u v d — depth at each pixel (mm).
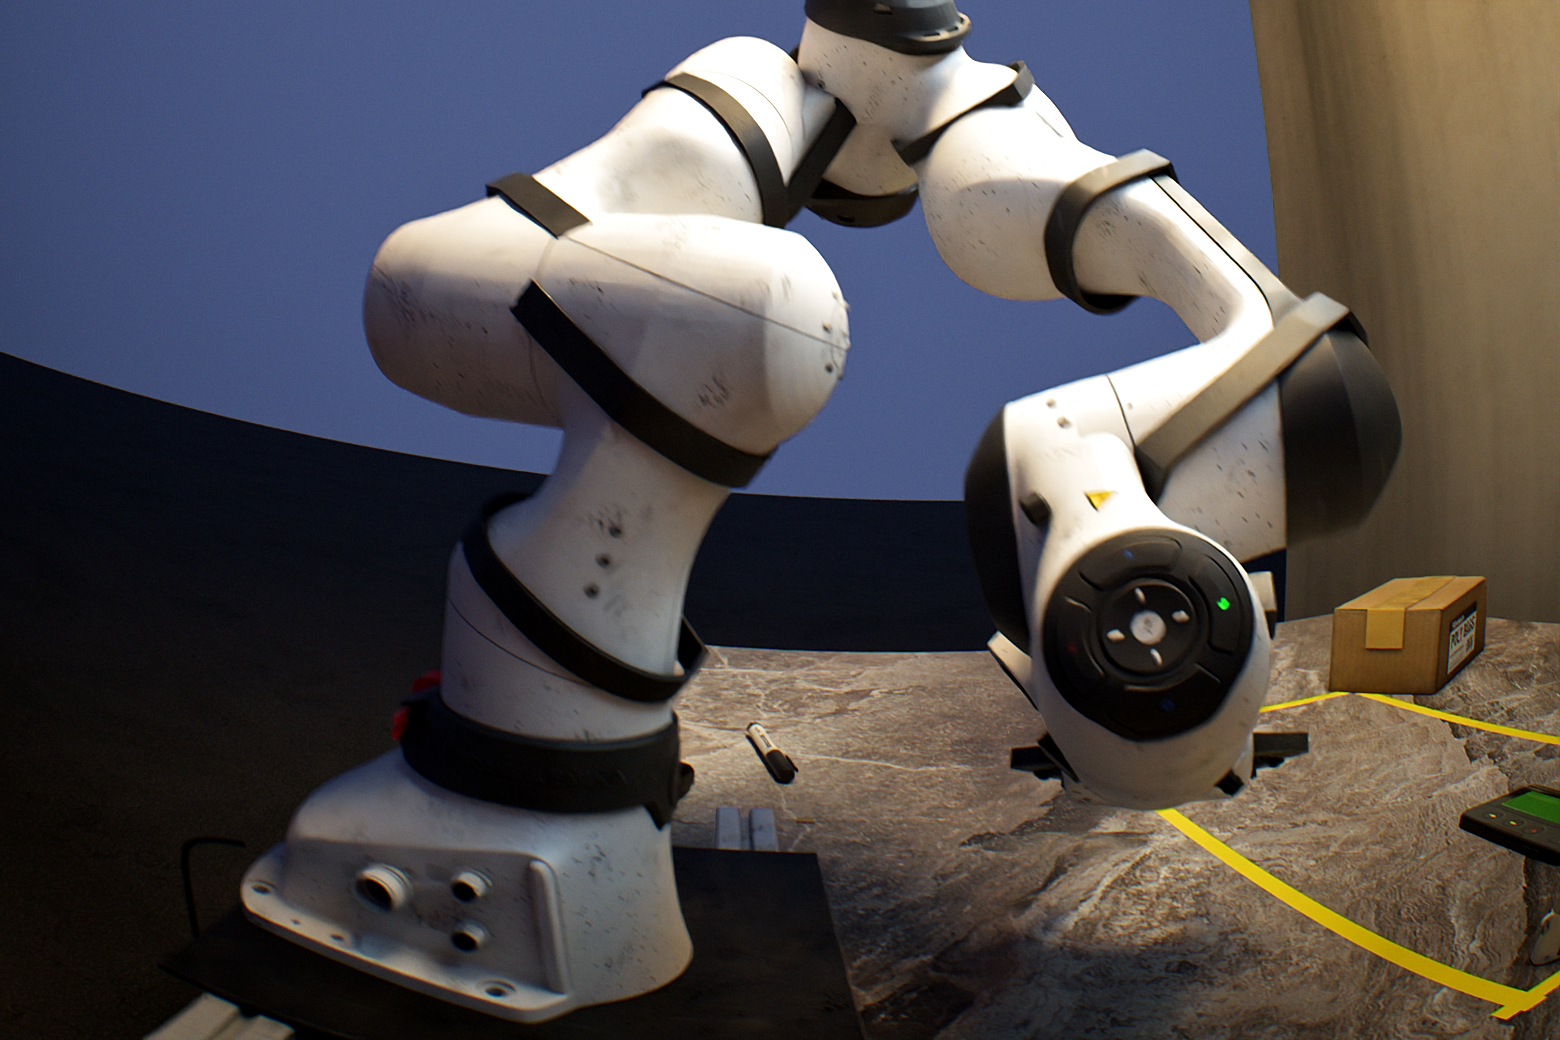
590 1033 228
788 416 388
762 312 384
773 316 384
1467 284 1325
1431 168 1469
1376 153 1641
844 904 438
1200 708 228
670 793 343
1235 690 229
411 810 302
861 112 669
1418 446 1358
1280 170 1989
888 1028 286
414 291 426
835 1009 265
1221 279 412
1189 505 313
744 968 303
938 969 349
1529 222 1202
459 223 454
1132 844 503
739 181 539
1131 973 318
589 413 379
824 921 358
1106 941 362
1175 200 477
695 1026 244
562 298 402
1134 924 379
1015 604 310
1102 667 244
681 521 380
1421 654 737
